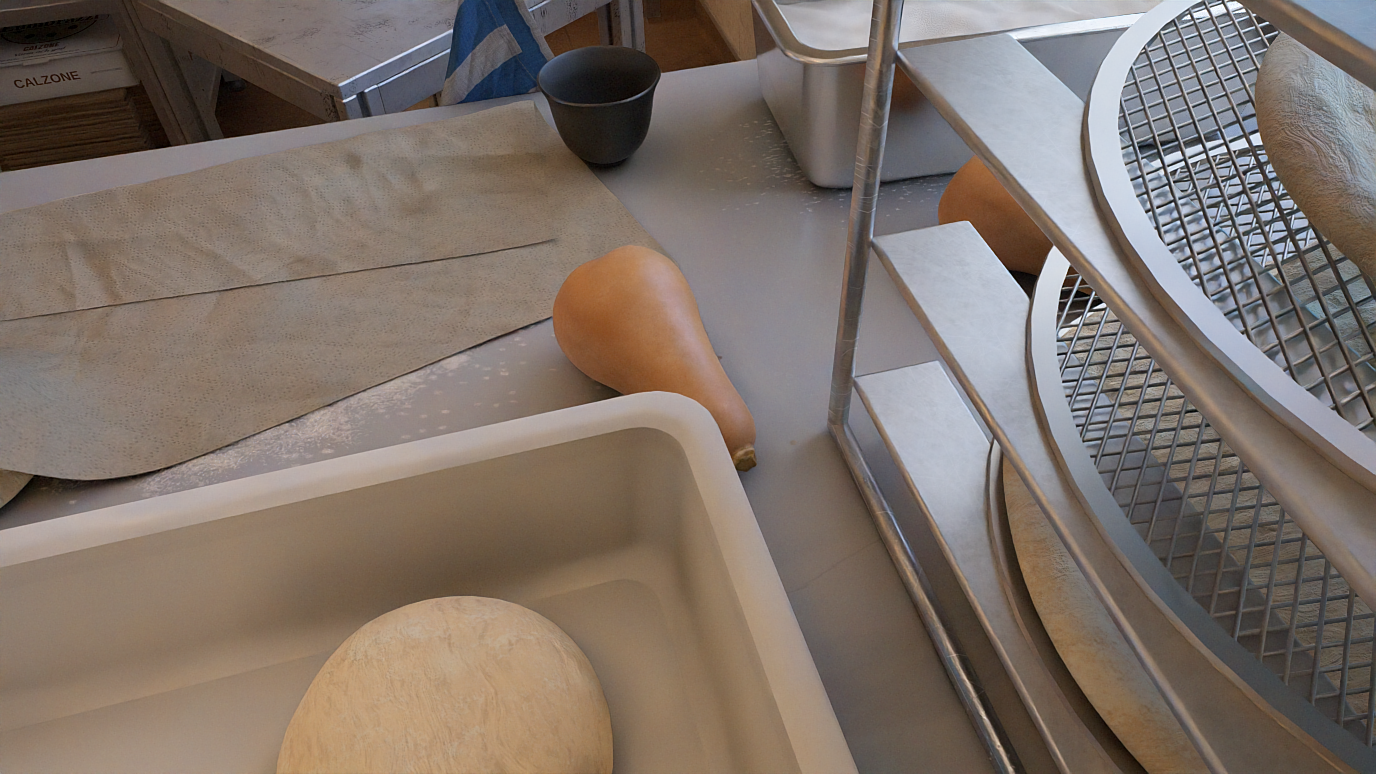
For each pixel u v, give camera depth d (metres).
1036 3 0.607
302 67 0.901
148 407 0.467
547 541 0.380
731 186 0.587
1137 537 0.264
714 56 2.561
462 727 0.295
